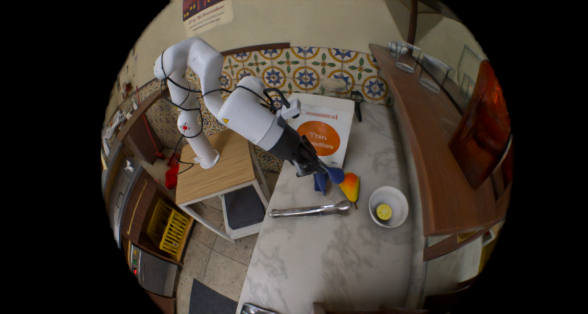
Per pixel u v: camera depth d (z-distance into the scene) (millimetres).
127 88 917
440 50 299
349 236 452
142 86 1021
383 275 361
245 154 791
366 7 473
